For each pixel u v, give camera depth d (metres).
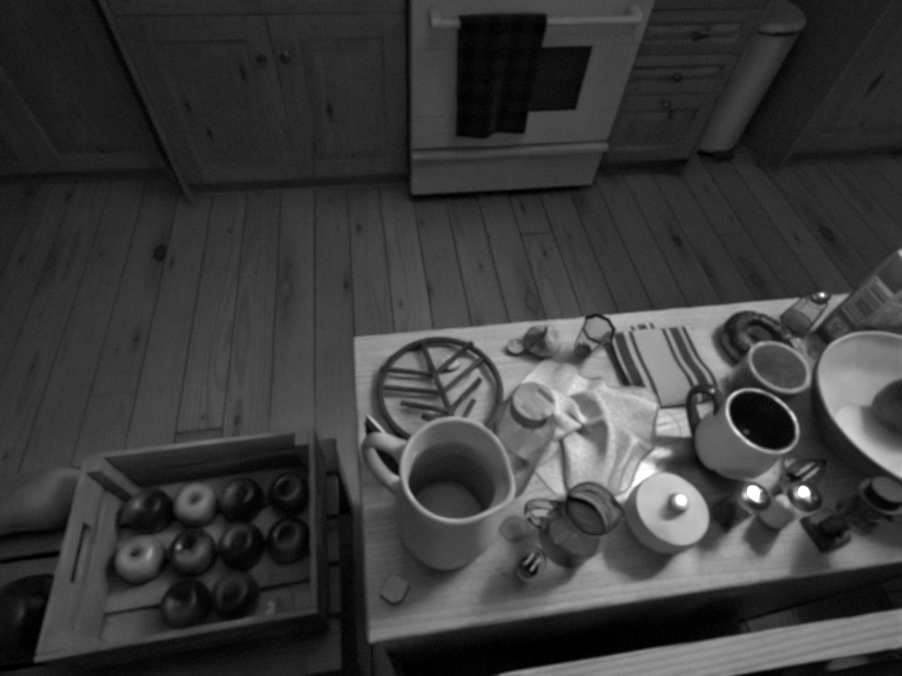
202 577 0.959
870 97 2.206
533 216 2.231
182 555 0.924
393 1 1.651
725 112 2.345
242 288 1.937
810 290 2.065
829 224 2.289
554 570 0.668
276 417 1.653
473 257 2.080
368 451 0.598
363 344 0.847
